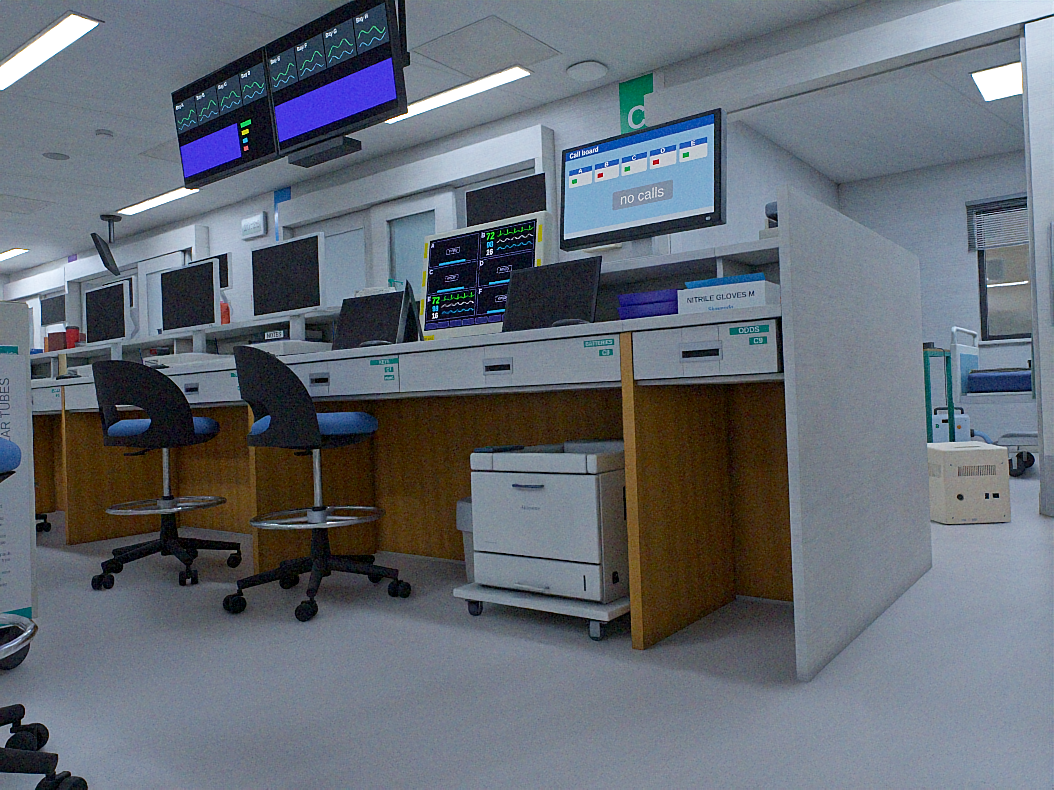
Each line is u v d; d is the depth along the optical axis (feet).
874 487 6.992
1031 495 13.989
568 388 6.767
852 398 6.553
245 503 12.774
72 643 7.090
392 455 10.675
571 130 17.099
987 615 6.877
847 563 6.274
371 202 20.285
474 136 18.774
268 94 13.723
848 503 6.355
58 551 12.015
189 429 9.575
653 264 8.172
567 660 6.116
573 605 6.669
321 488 8.397
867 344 6.983
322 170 21.781
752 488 7.633
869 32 12.936
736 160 18.789
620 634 6.733
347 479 10.526
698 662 5.957
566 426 8.942
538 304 8.562
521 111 17.909
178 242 25.936
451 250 9.664
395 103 11.971
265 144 13.952
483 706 5.257
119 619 7.863
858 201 24.970
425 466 10.301
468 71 15.612
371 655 6.423
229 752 4.697
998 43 12.264
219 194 23.789
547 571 6.930
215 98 14.638
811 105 18.230
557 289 8.451
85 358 17.718
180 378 10.438
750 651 6.163
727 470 7.683
